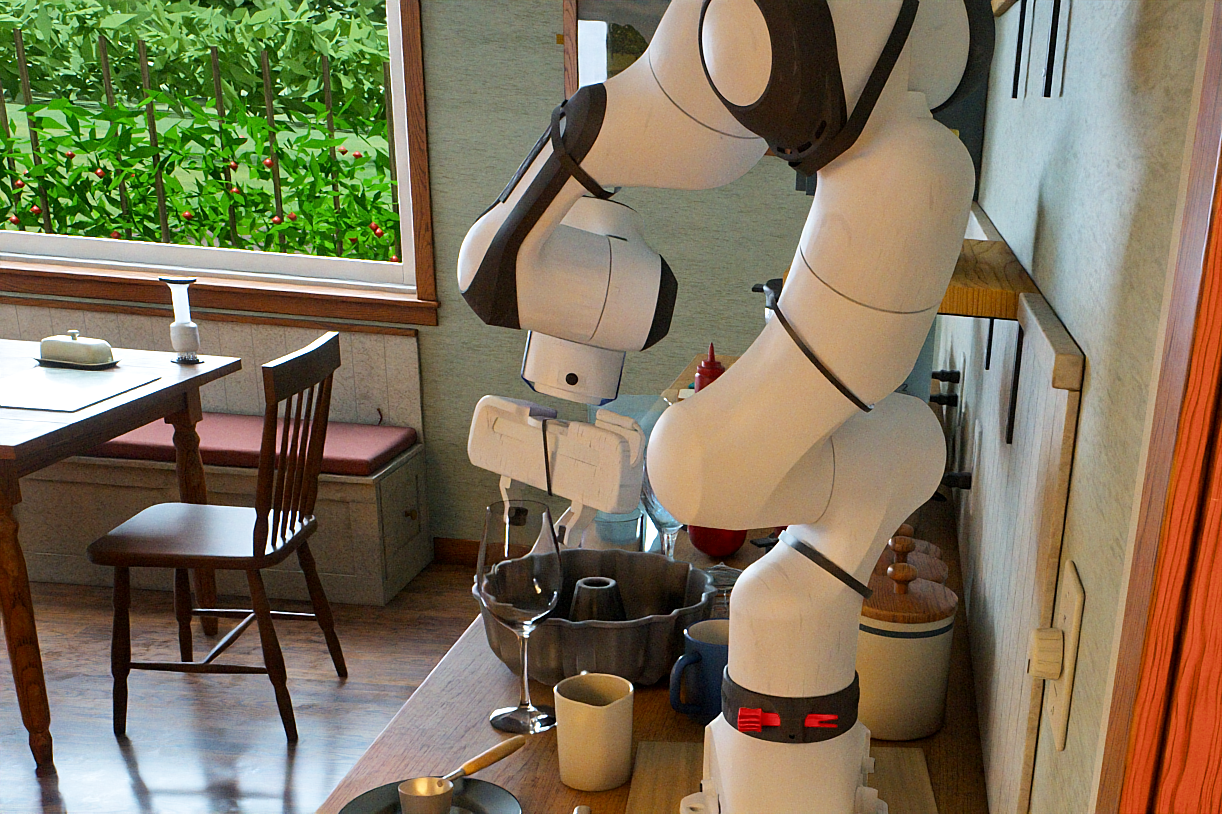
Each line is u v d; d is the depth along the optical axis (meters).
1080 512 0.916
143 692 3.437
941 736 1.453
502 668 1.521
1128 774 0.619
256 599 3.154
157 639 3.746
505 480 1.355
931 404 3.057
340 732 3.325
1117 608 0.753
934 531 2.149
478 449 1.359
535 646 1.422
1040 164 1.348
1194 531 0.575
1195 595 0.580
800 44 0.835
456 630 3.983
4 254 4.216
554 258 1.154
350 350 4.234
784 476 1.045
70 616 3.842
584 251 1.170
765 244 4.156
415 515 4.223
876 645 1.389
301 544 3.431
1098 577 0.824
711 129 1.001
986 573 1.525
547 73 3.961
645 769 1.305
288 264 4.281
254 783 3.061
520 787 1.273
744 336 4.261
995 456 1.515
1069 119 1.135
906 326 0.970
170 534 3.197
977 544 1.690
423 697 1.435
